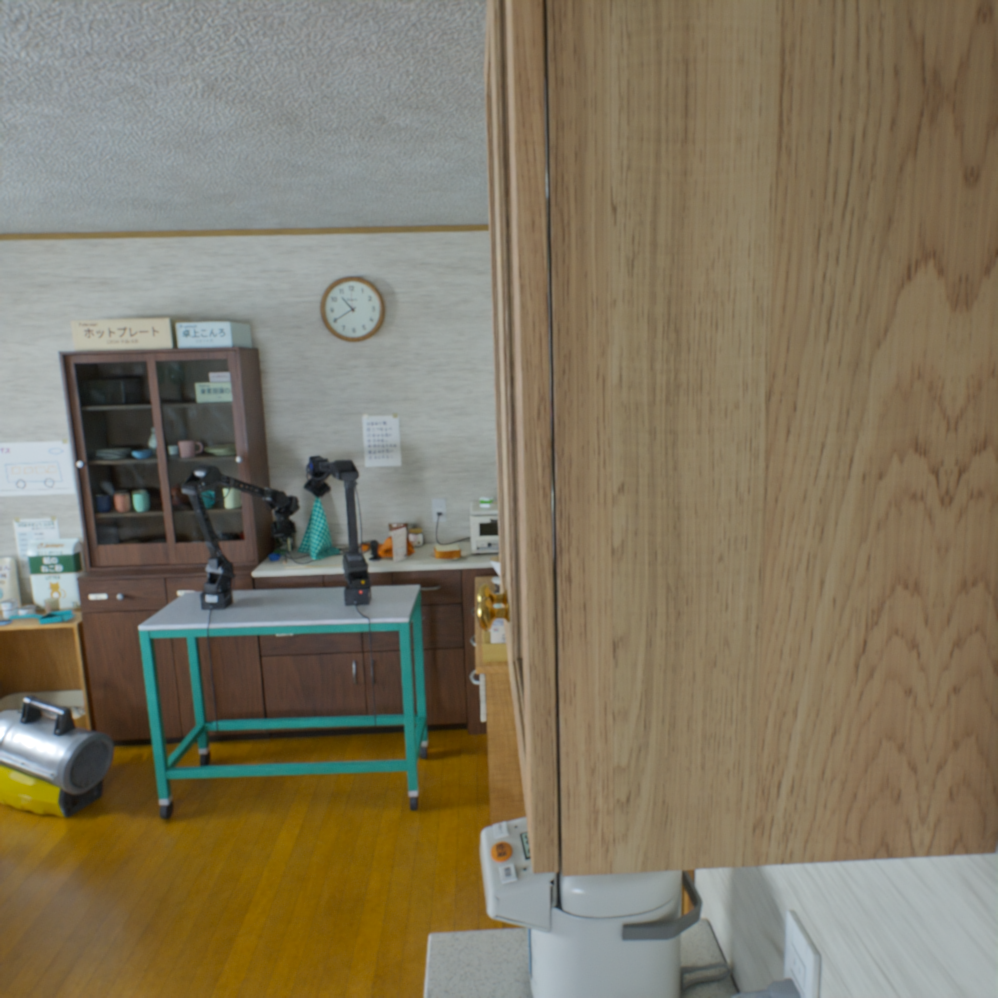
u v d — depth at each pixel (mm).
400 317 3648
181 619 2903
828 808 504
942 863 581
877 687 490
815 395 455
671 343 446
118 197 2844
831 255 441
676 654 480
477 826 2880
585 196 429
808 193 434
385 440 3747
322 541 3594
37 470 3696
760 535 469
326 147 2275
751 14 417
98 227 3409
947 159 435
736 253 439
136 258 3548
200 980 2193
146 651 2858
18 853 2804
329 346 3657
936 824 510
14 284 3544
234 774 2952
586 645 476
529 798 509
